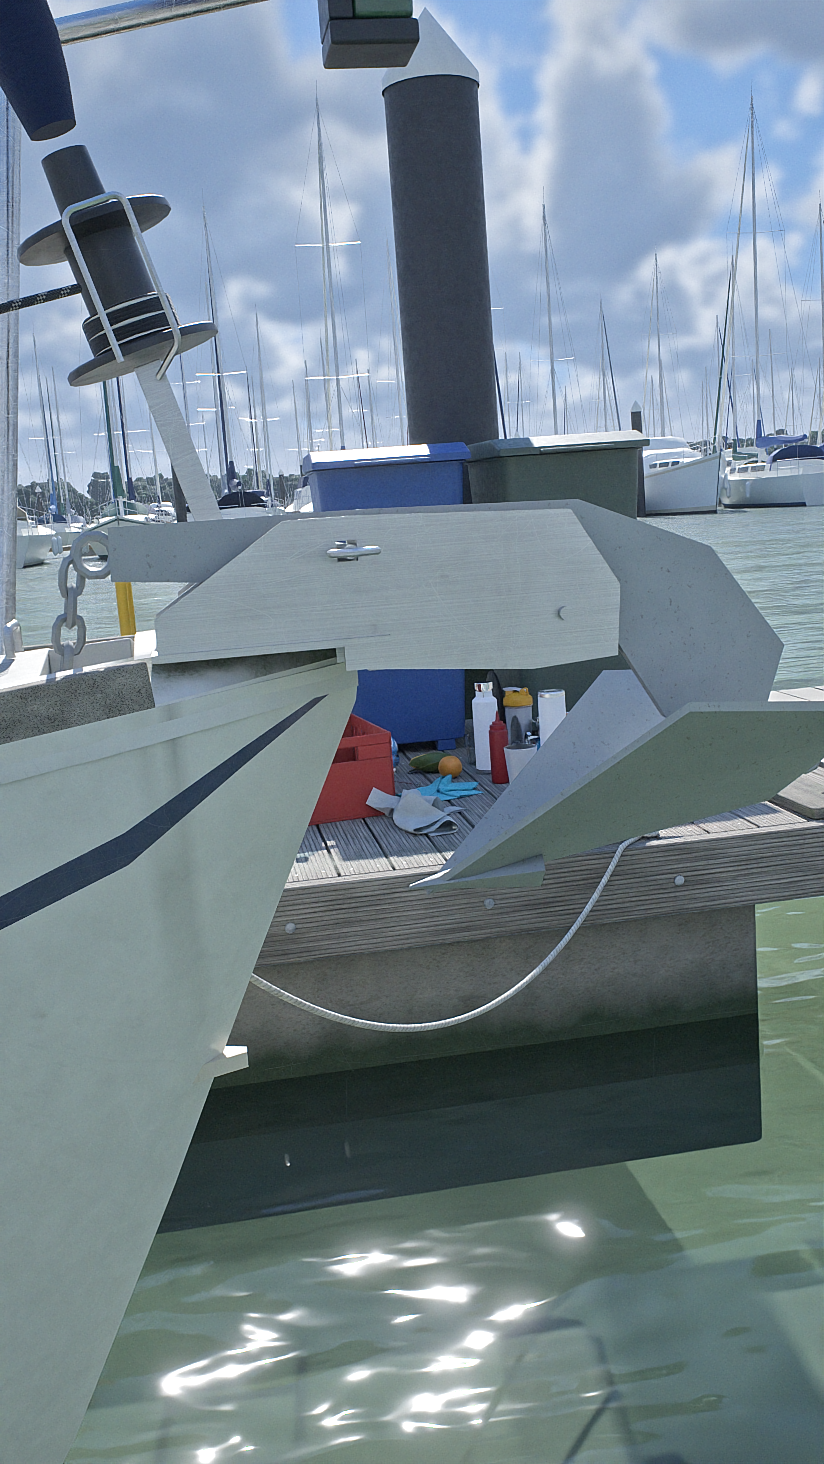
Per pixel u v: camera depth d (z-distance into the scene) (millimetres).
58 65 1098
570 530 1126
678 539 1173
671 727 1095
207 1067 1239
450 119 4736
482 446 4410
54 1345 1202
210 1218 3198
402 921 3013
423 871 3009
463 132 4765
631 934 3261
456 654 1127
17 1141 1082
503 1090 3271
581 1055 3290
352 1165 3237
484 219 4899
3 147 1310
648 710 1283
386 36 1110
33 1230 1128
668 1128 3362
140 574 1103
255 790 1156
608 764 1117
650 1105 3343
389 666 1119
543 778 1247
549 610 1134
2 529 1321
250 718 1130
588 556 1132
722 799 1189
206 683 1098
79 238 1111
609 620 1144
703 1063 3349
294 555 1092
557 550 1127
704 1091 3362
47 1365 1205
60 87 1100
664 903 3111
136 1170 1207
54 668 1165
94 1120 1139
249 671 1125
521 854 1170
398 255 4912
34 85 1090
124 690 1047
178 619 1084
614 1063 3309
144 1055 1160
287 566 1092
